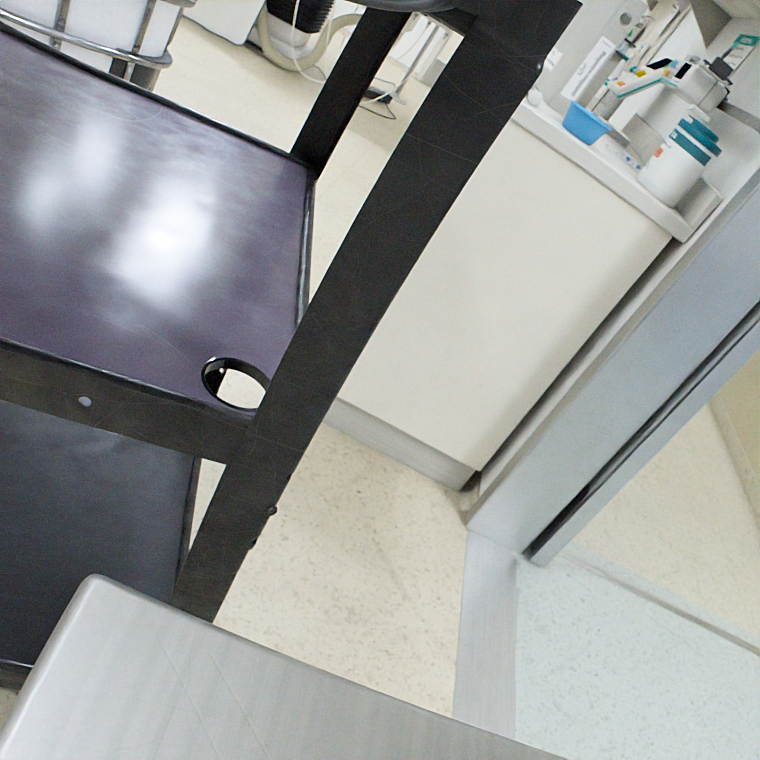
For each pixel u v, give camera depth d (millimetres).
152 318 537
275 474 559
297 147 938
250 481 558
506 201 1299
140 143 715
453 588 1562
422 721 167
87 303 498
